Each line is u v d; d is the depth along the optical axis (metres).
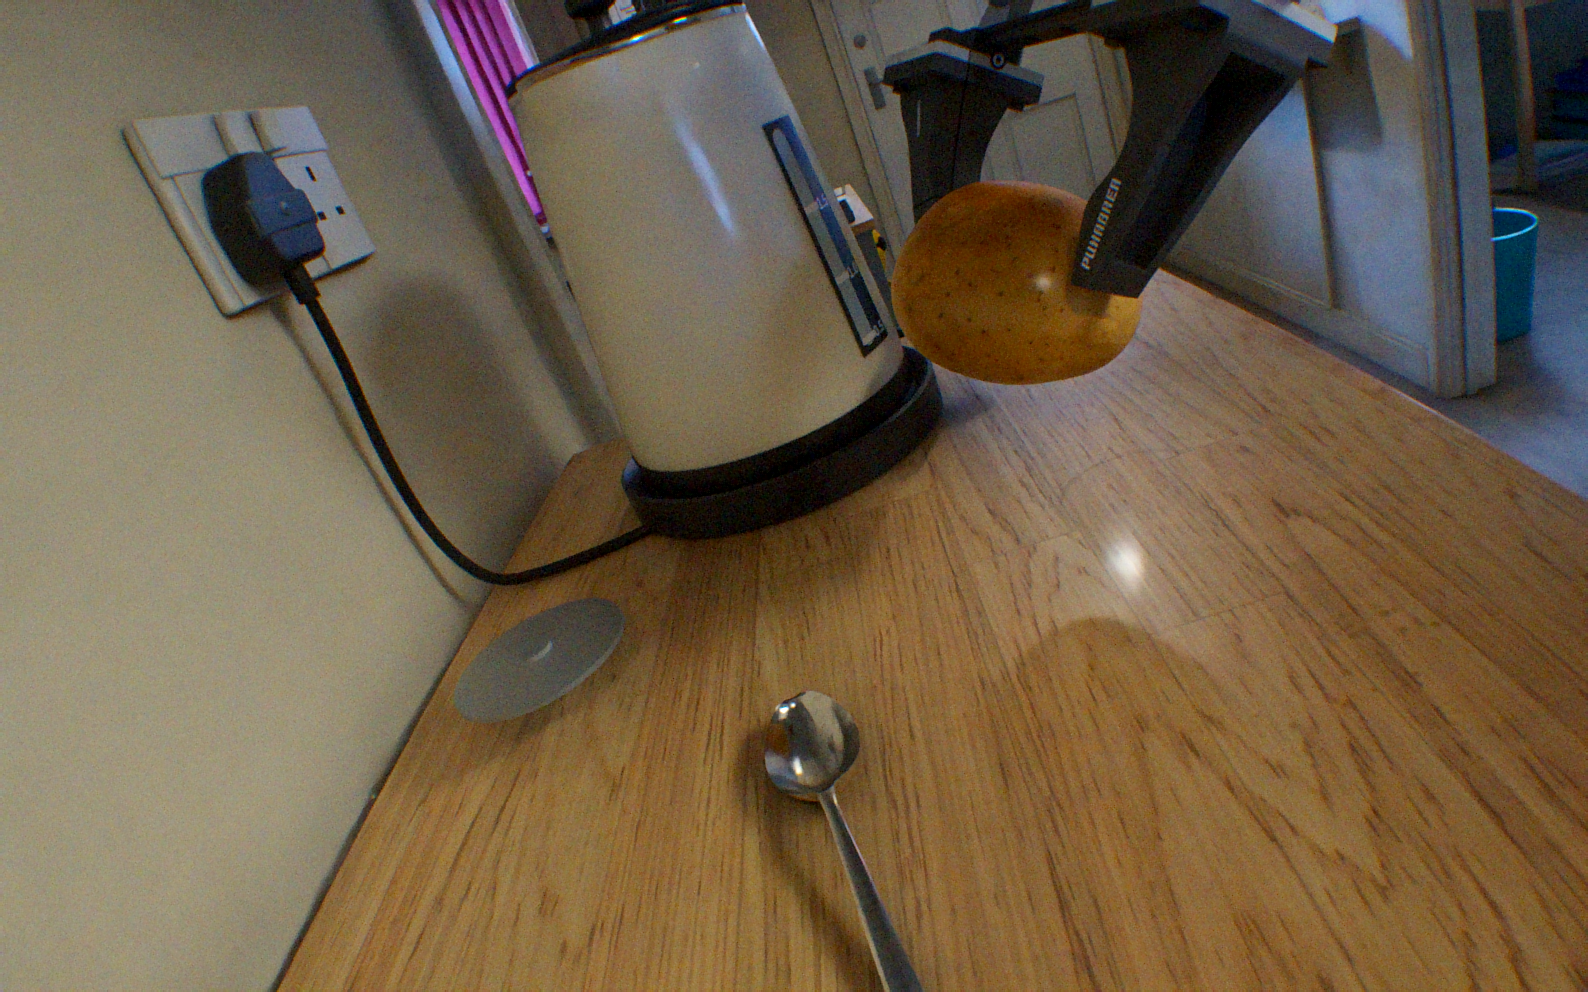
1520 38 2.467
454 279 0.571
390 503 0.422
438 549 0.451
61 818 0.211
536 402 0.642
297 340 0.387
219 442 0.320
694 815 0.248
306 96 0.450
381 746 0.358
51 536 0.236
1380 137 1.782
